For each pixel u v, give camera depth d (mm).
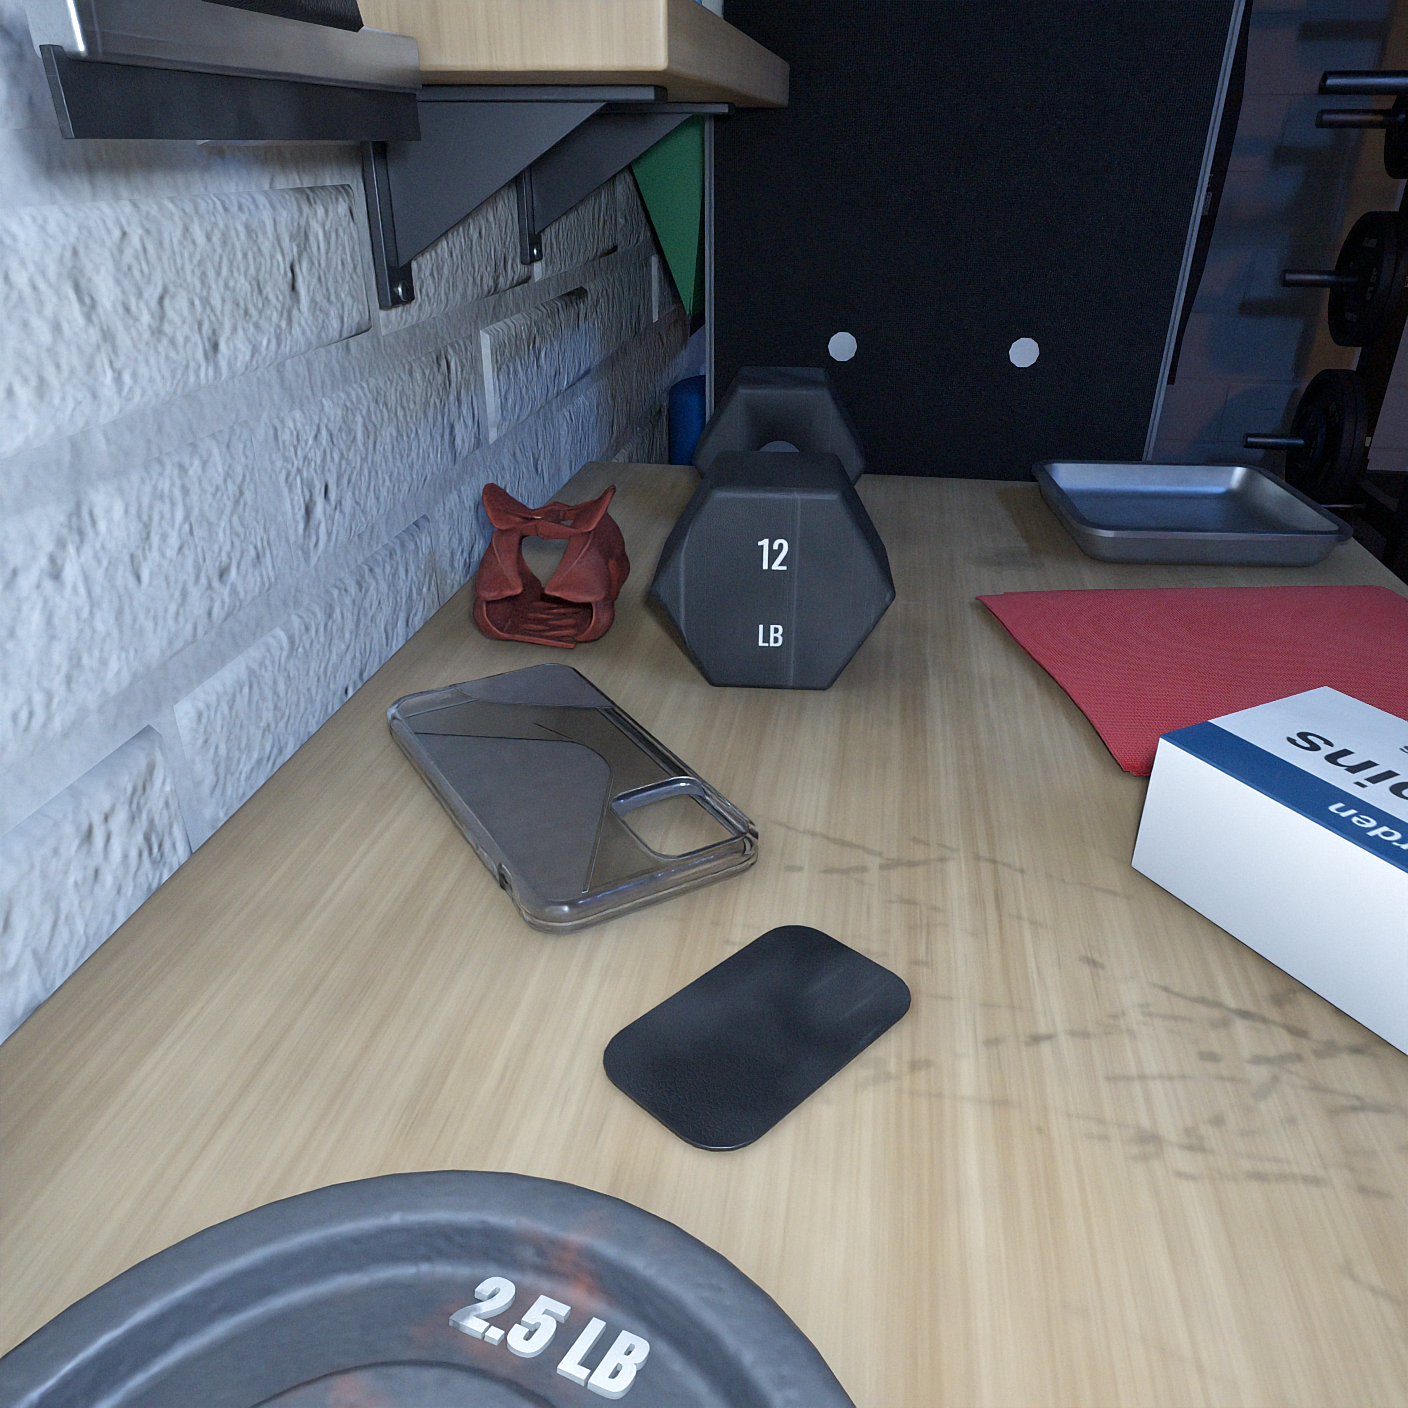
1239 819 287
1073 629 472
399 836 341
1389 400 3580
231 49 227
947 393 691
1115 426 685
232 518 356
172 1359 189
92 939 298
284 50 246
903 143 625
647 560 567
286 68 247
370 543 456
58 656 283
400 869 325
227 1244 197
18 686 270
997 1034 267
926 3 590
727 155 642
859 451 579
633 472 718
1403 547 2988
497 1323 191
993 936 300
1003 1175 230
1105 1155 235
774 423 573
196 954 291
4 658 265
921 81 609
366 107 293
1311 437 3385
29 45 258
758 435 576
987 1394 190
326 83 267
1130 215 626
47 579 277
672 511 643
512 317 603
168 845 327
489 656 460
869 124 623
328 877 322
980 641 477
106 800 299
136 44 199
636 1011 273
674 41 315
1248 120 3293
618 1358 186
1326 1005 276
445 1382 176
